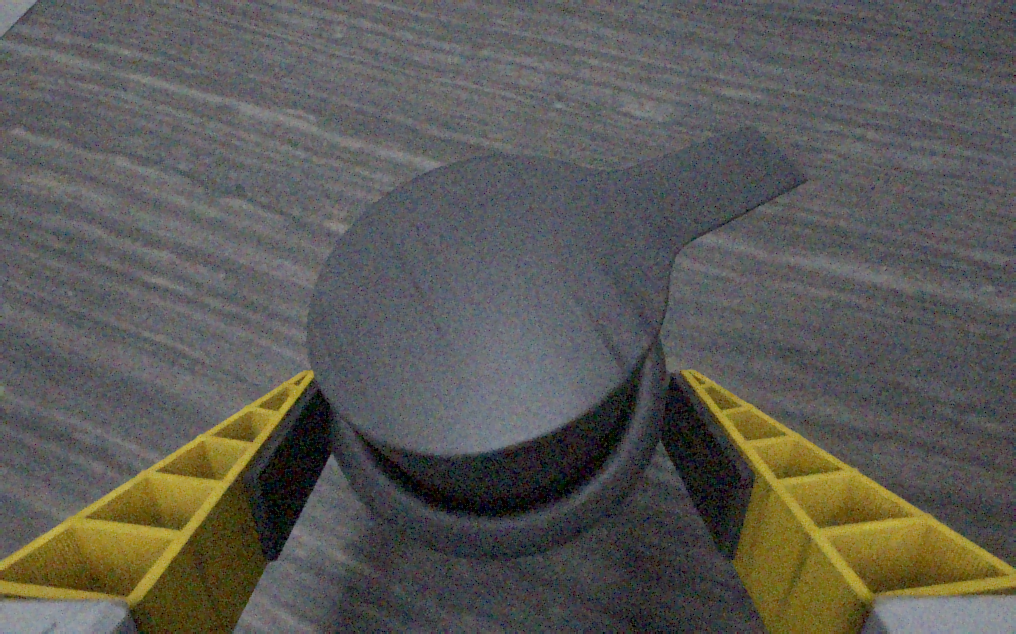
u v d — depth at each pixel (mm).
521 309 68
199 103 280
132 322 227
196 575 59
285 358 219
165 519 70
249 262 238
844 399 206
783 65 281
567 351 65
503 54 289
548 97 275
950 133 259
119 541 59
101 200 255
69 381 217
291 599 182
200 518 60
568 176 78
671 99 273
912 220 239
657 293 69
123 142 270
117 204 254
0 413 212
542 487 92
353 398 65
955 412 202
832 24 293
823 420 202
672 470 196
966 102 267
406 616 179
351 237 74
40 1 318
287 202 251
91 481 200
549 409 62
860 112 266
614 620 177
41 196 257
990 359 211
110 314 229
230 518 66
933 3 298
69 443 206
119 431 208
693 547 185
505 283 70
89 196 256
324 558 187
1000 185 245
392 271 71
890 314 220
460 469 68
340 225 245
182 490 67
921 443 198
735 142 85
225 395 213
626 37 292
